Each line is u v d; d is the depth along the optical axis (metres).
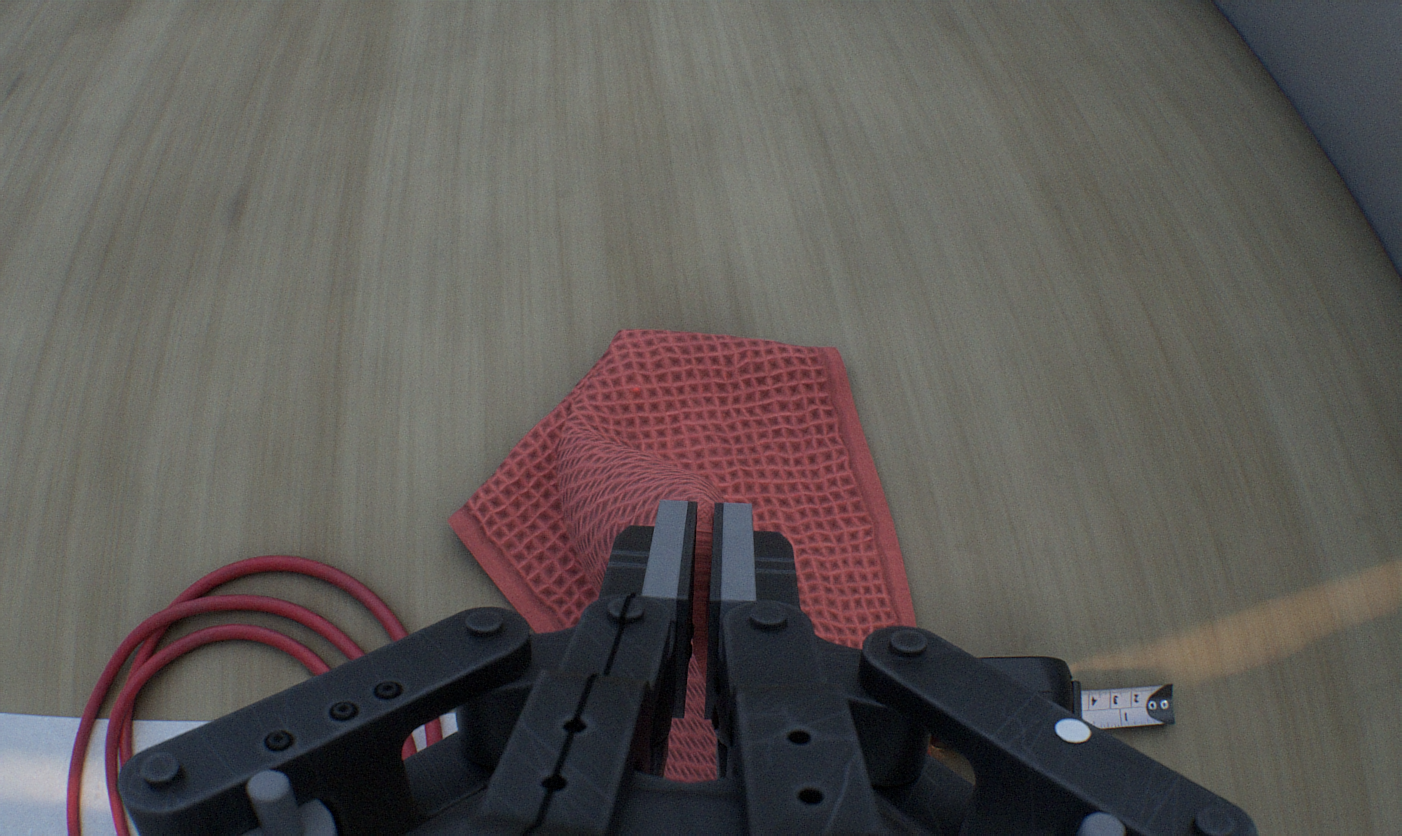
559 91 0.484
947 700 0.096
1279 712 0.295
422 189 0.452
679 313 0.403
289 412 0.388
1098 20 0.514
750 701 0.088
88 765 0.302
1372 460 0.347
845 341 0.392
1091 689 0.310
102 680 0.315
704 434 0.355
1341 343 0.381
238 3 0.580
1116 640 0.319
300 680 0.325
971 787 0.106
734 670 0.102
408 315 0.411
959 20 0.509
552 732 0.082
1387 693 0.290
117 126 0.517
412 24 0.532
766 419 0.366
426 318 0.409
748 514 0.147
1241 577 0.326
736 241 0.422
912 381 0.381
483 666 0.101
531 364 0.393
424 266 0.425
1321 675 0.300
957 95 0.472
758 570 0.137
